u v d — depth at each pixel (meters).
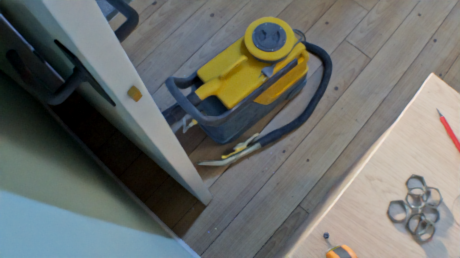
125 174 1.488
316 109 1.549
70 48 0.407
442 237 0.618
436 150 0.666
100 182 1.066
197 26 1.683
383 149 0.670
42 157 0.695
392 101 1.551
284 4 1.707
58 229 0.434
